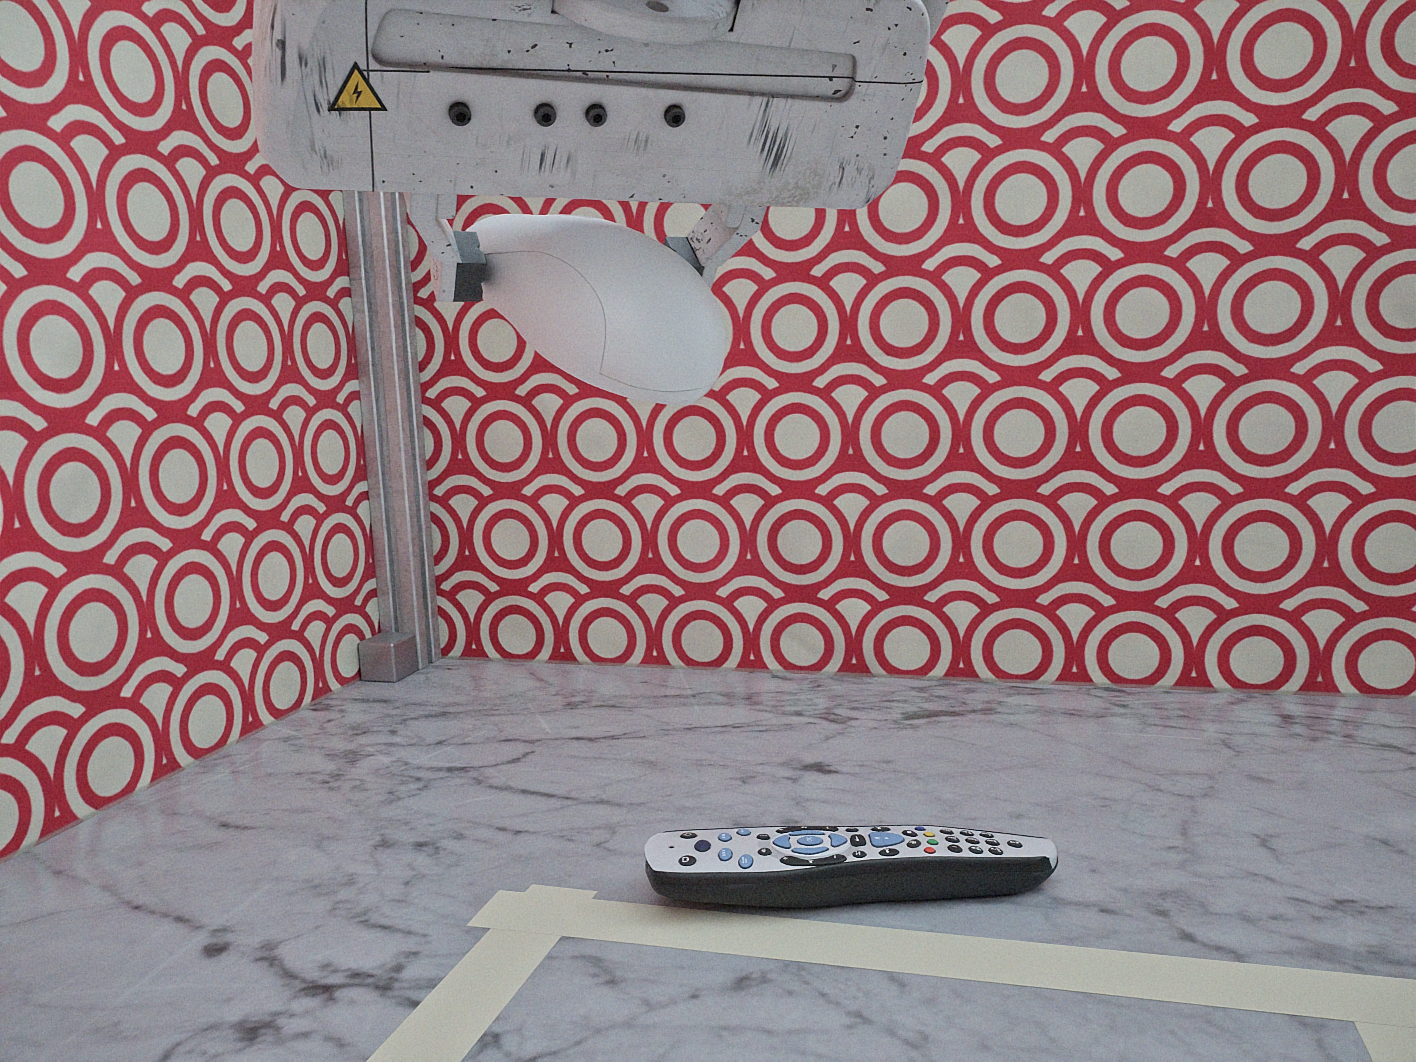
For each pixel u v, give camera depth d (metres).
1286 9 0.792
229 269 0.832
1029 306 0.871
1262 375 0.835
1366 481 0.829
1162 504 0.869
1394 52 0.779
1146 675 0.894
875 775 0.735
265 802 0.727
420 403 1.023
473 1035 0.467
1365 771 0.711
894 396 0.910
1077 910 0.551
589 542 1.004
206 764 0.802
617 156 0.334
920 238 0.884
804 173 0.360
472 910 0.574
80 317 0.701
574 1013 0.480
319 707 0.927
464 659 1.058
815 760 0.766
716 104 0.332
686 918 0.557
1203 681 0.883
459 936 0.548
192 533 0.797
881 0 0.323
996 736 0.799
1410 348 0.807
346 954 0.535
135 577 0.746
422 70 0.296
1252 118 0.809
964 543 0.915
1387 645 0.843
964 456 0.903
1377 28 0.780
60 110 0.685
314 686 0.937
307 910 0.580
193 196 0.796
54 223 0.682
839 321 0.912
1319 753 0.745
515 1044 0.460
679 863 0.559
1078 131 0.841
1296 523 0.846
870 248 0.896
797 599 0.961
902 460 0.917
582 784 0.738
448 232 0.355
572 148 0.327
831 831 0.589
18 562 0.659
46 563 0.678
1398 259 0.799
